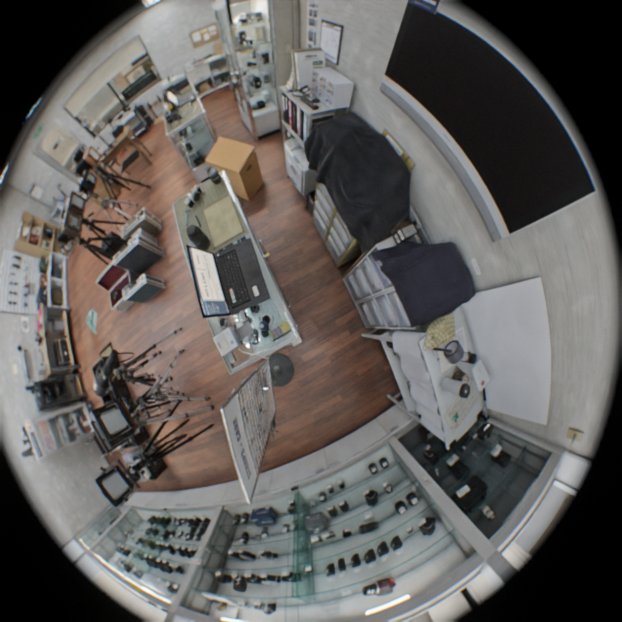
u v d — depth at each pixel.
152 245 1.743
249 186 1.839
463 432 0.814
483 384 0.721
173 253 1.986
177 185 2.059
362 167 0.909
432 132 0.490
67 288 1.945
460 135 0.378
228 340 0.922
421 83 0.347
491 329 0.688
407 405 1.389
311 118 0.900
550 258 0.260
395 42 0.253
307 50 0.584
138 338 1.912
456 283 0.761
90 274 1.976
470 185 0.477
